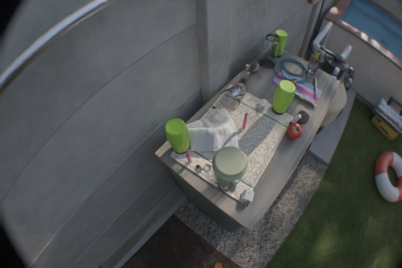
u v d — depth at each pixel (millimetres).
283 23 1162
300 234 1345
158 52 541
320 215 1410
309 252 1261
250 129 753
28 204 376
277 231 1373
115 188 732
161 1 428
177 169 682
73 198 547
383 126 1697
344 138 1765
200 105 931
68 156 459
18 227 352
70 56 327
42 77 292
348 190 1496
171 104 747
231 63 934
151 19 444
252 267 1237
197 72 760
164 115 750
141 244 1322
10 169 293
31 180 367
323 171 1604
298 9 1240
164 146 726
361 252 1185
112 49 409
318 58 831
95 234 767
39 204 417
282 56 978
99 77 424
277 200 1499
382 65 1585
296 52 1898
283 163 686
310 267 1193
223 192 640
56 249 552
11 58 208
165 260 1269
